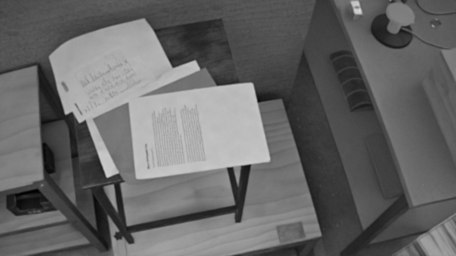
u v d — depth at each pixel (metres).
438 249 1.047
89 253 1.916
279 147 1.645
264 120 1.677
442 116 1.175
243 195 1.308
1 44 1.181
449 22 1.318
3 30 1.133
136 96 1.077
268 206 1.579
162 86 1.085
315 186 2.007
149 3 1.176
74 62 1.108
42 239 1.768
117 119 1.059
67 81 1.094
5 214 1.483
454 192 1.146
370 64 1.261
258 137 1.046
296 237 1.546
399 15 1.212
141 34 1.132
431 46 1.287
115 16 1.195
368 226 1.547
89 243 1.780
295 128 2.090
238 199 1.340
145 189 1.597
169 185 1.601
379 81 1.244
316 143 2.068
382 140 1.775
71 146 1.814
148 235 1.548
